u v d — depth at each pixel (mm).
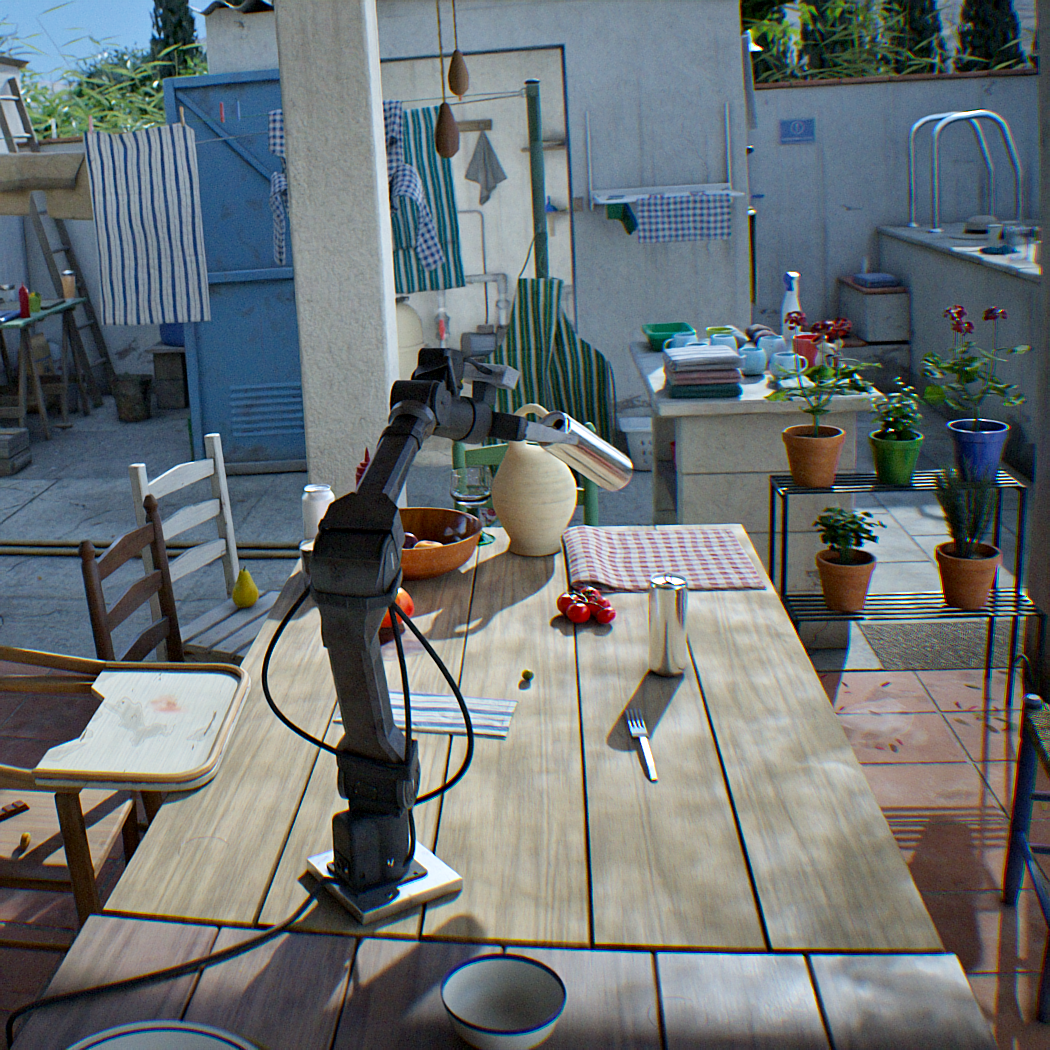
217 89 6001
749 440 3553
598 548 2473
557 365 4553
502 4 5710
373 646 1322
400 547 1345
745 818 1470
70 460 6859
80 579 4874
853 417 3461
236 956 1312
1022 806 2221
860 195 7189
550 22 5660
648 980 1194
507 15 5707
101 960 1323
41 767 1763
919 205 7102
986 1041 1019
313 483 3480
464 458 3138
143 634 2642
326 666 2072
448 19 5783
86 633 4301
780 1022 1100
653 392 3704
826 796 1492
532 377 4586
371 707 1341
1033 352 4837
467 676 1980
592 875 1394
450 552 2374
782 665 1885
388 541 1317
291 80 3321
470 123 7737
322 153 3330
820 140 7204
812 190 7264
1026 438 4938
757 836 1427
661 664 1893
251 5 6034
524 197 7737
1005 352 5167
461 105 7755
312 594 1332
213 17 6085
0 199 5287
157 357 8009
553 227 7714
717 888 1335
